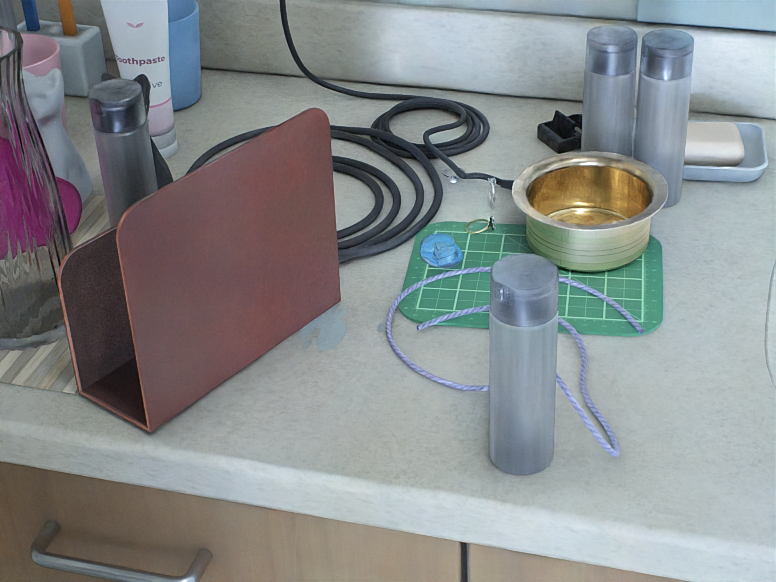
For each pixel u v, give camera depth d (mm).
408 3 1204
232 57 1264
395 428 838
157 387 829
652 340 902
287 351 909
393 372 885
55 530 909
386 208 1057
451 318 926
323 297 934
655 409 843
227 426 846
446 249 977
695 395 853
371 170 1098
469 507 784
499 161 1112
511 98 1206
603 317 921
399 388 871
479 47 1189
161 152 1134
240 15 1237
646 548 761
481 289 955
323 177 889
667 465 800
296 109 1205
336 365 894
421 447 822
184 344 835
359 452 821
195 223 807
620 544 765
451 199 1065
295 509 823
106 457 845
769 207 1035
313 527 845
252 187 837
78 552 924
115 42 1092
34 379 892
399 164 1105
